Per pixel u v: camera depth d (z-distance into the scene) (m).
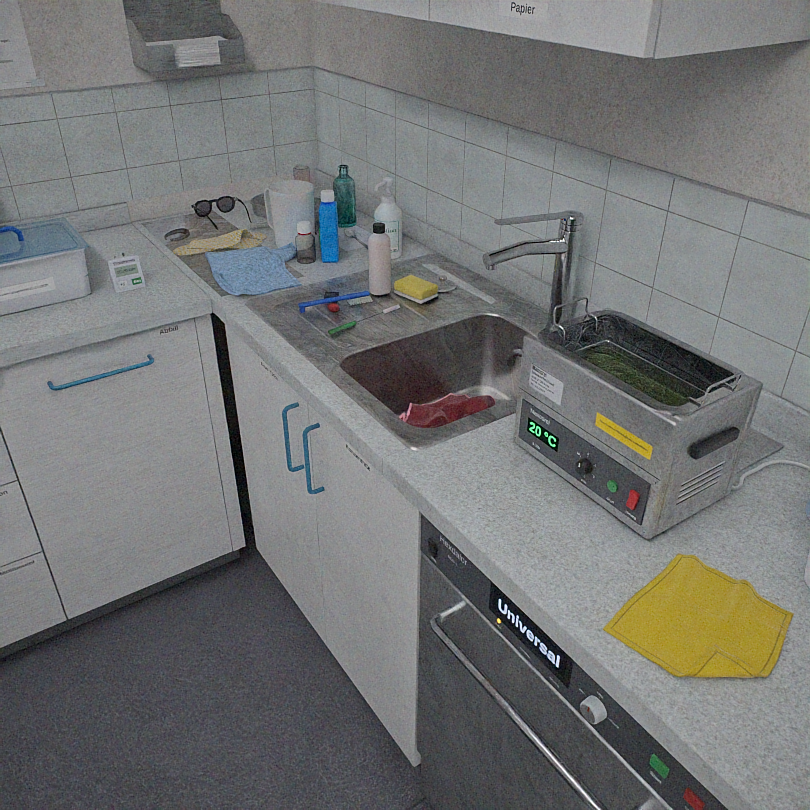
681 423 0.958
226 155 2.247
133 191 2.144
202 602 2.156
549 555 1.052
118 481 1.861
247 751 1.773
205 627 2.080
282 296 1.755
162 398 1.824
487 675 1.205
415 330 1.614
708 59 1.215
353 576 1.582
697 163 1.288
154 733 1.810
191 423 1.903
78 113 1.975
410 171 2.005
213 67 2.115
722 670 0.877
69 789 1.694
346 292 1.790
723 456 1.071
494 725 1.239
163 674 1.951
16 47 1.835
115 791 1.690
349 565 1.582
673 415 0.983
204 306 1.752
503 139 1.668
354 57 2.068
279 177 2.378
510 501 1.148
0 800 1.672
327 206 1.859
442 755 1.471
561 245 1.484
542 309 1.701
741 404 1.027
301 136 2.353
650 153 1.362
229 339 1.805
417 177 1.987
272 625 2.087
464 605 1.198
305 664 1.979
